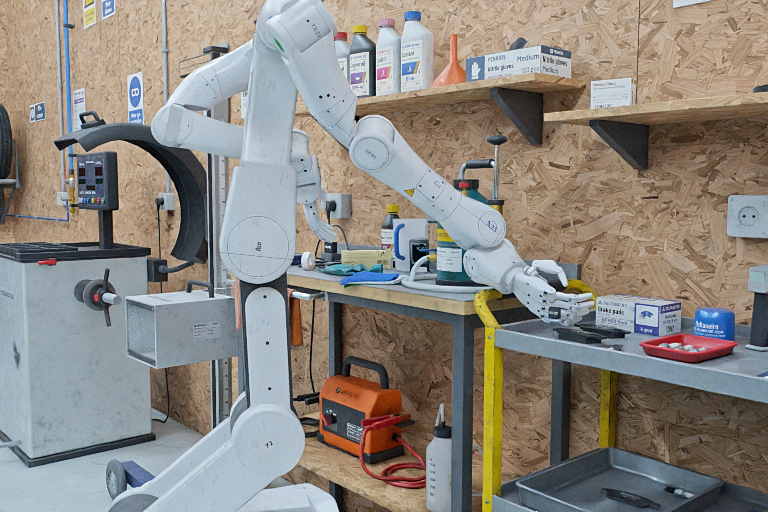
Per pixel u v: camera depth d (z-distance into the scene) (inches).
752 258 60.40
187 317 92.85
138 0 149.99
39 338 121.93
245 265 60.45
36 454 122.90
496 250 62.13
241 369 93.89
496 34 79.52
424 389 91.38
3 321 130.74
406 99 80.42
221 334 96.07
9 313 127.28
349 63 92.29
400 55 85.03
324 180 104.85
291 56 53.42
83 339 126.53
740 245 61.08
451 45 78.46
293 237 61.15
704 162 62.99
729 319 57.48
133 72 153.95
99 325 128.12
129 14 153.84
